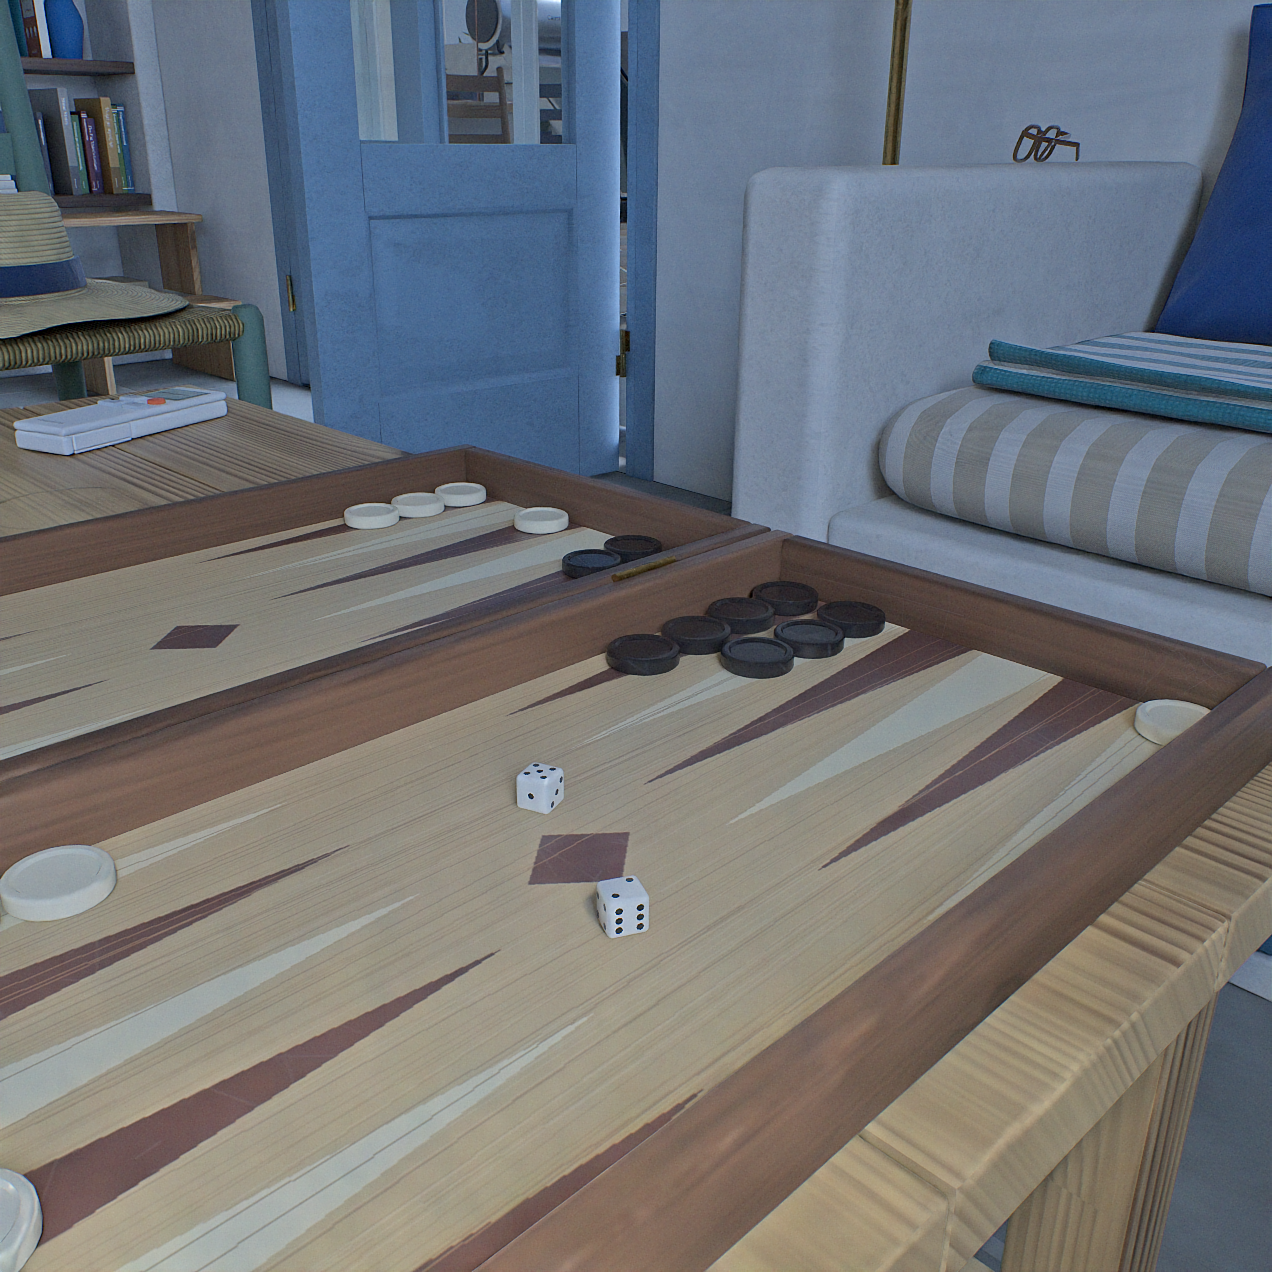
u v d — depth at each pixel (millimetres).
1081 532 998
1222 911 357
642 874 359
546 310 2215
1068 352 1131
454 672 456
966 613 516
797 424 1138
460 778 412
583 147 2160
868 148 1871
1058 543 1040
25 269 1176
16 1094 275
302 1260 235
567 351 2281
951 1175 264
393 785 407
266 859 365
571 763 422
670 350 2278
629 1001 306
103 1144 262
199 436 897
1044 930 321
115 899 345
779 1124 245
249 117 3130
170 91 3392
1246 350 1162
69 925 334
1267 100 1369
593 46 2113
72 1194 249
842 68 1868
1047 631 492
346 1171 256
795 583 572
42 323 1112
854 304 1100
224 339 1268
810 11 1883
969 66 1723
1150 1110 468
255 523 651
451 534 662
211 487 774
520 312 2181
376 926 334
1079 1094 299
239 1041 292
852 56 1851
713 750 432
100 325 1184
